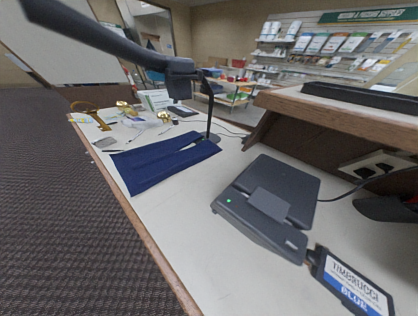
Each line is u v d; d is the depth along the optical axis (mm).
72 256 625
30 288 533
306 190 198
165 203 272
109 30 126
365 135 156
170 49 5725
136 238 709
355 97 182
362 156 310
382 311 168
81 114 570
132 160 362
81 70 951
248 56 3278
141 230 227
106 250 656
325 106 164
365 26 1914
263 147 493
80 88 1019
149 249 207
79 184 944
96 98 1137
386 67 2038
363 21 1892
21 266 582
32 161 1076
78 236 692
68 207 807
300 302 176
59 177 976
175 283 179
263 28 2554
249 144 405
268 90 215
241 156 433
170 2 3109
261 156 259
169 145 435
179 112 633
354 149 315
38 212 767
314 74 2648
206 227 242
